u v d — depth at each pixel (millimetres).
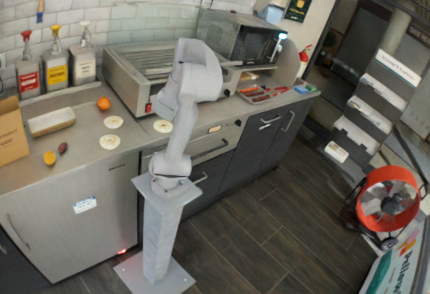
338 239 2005
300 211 2162
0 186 508
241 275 1532
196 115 515
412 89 2230
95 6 967
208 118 1130
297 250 1815
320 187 2508
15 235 609
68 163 692
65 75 900
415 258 1099
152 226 877
